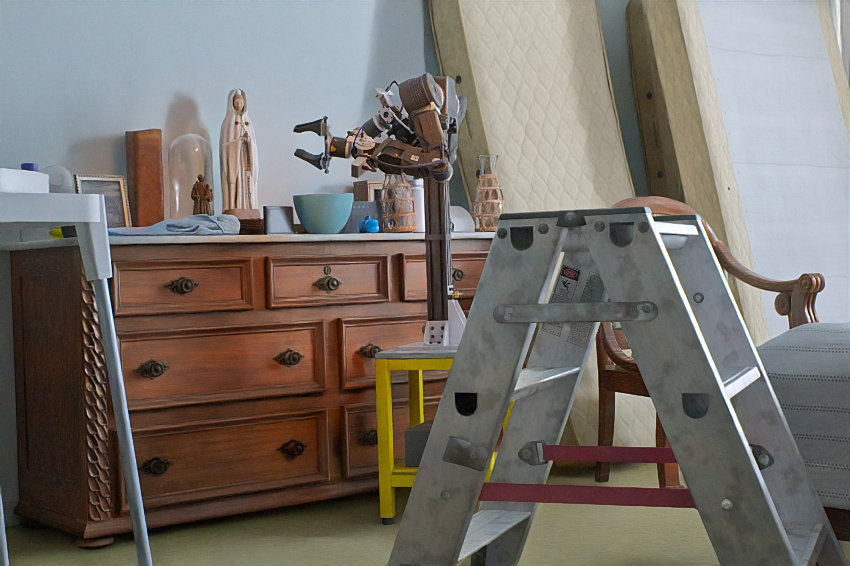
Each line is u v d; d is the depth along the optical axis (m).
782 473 2.011
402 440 3.978
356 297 3.870
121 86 3.968
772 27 4.998
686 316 1.669
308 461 3.769
